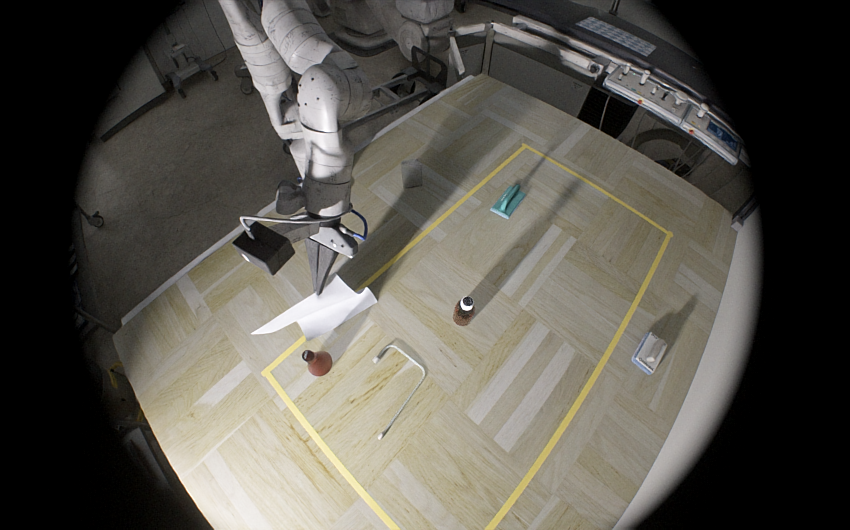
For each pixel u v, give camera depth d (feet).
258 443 2.159
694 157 5.350
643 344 2.419
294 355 2.508
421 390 2.361
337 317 2.669
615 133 6.514
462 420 2.245
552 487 1.985
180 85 9.126
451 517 1.915
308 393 2.354
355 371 2.440
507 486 2.005
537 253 2.976
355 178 3.527
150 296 2.799
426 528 1.882
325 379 2.410
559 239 3.056
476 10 12.496
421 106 4.240
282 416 2.264
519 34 5.639
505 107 4.202
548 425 2.204
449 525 1.889
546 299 2.730
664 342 2.335
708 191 6.939
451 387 2.368
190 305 2.741
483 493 1.988
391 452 2.140
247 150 7.814
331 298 2.065
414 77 7.981
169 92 9.783
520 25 5.739
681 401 2.222
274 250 1.255
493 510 1.929
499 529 1.863
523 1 5.957
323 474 2.061
